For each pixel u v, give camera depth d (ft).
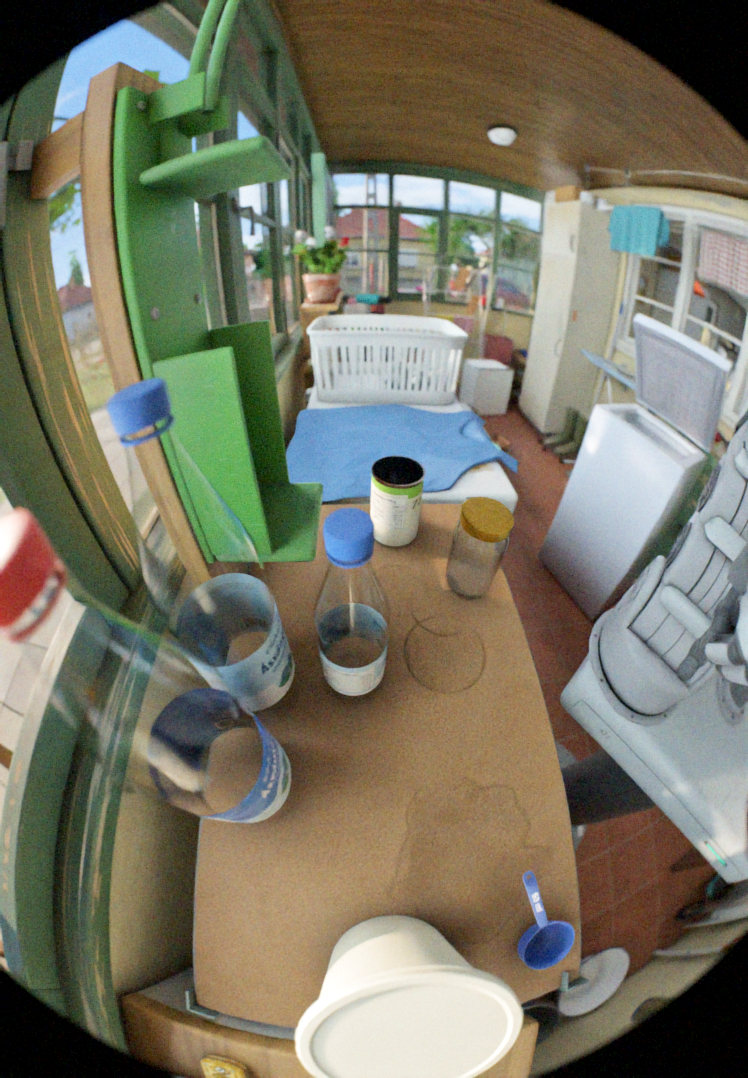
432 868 0.689
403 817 0.821
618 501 3.475
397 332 2.557
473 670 1.186
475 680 1.155
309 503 1.310
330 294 3.852
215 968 0.377
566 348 6.768
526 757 0.920
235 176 0.518
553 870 0.604
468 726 1.030
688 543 0.737
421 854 0.727
